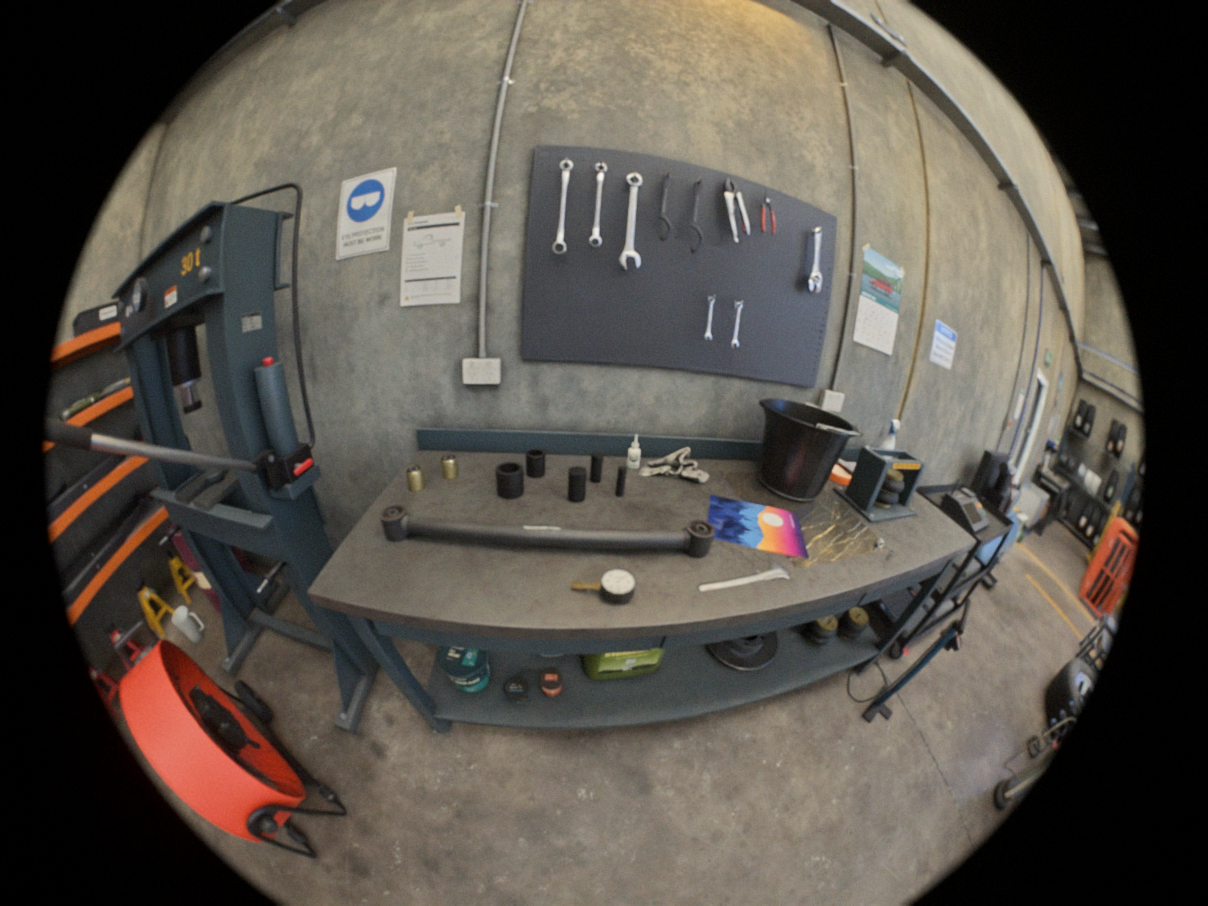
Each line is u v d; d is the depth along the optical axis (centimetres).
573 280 90.0
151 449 19.6
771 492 96.1
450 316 91.0
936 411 120.4
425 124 60.1
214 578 71.3
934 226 75.5
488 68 52.3
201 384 81.6
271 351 55.7
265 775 31.4
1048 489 194.2
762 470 99.0
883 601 128.5
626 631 51.4
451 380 99.9
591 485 93.9
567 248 85.5
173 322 32.6
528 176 74.1
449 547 64.6
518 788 71.8
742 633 64.1
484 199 76.0
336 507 116.9
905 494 86.8
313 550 76.1
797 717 93.6
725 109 63.5
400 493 80.6
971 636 97.1
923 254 83.2
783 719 94.3
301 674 86.2
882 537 73.0
